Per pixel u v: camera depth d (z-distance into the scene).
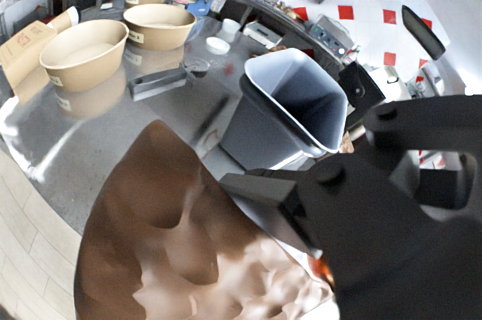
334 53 1.307
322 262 0.261
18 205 0.441
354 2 1.147
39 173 0.123
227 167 0.260
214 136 0.274
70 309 0.401
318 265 0.255
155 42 0.279
